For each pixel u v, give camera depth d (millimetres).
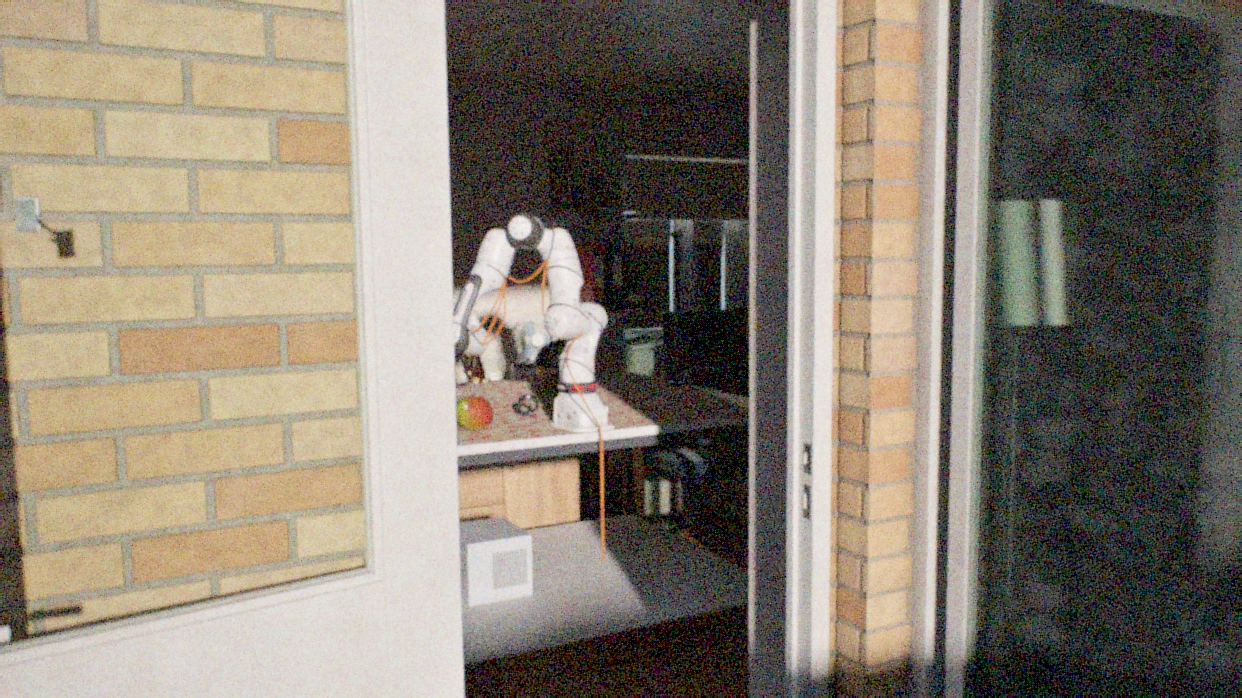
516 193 4789
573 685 3270
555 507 4590
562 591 3512
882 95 1867
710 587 3538
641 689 3235
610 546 4044
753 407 2226
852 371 1963
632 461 4519
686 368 5356
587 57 4086
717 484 5358
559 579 3642
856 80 1900
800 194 1967
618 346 5138
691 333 5102
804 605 2034
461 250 4677
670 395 3754
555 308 3028
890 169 1893
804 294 1975
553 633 3126
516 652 2996
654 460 4825
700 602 3388
